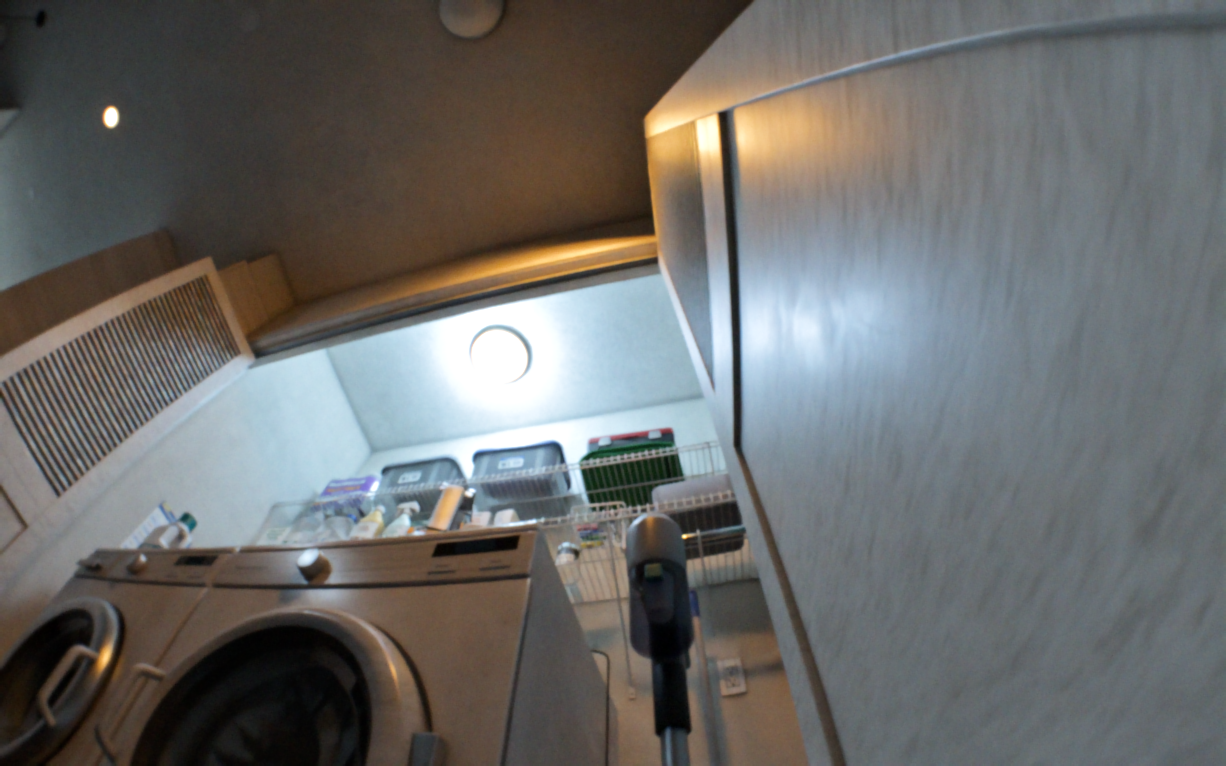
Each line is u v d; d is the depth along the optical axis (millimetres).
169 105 1829
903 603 179
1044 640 93
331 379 2537
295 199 2131
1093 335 79
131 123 1840
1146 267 61
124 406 1163
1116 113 58
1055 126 76
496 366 2435
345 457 2549
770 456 410
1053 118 76
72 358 950
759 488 466
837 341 237
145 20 1570
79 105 1723
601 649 1397
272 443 1994
